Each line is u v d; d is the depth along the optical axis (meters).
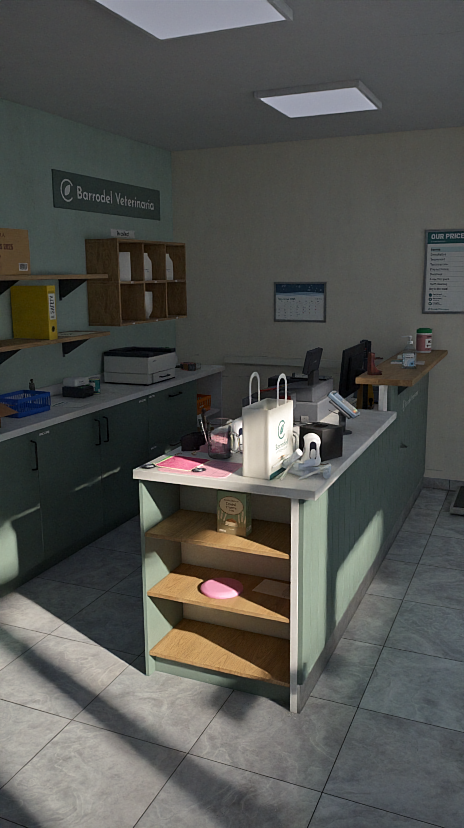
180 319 6.175
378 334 5.508
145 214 5.590
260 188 5.676
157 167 5.740
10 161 4.171
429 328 5.125
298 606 2.658
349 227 5.449
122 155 5.259
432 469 5.529
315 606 2.811
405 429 4.547
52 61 3.378
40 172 4.423
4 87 3.839
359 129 5.082
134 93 3.996
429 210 5.195
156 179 5.738
